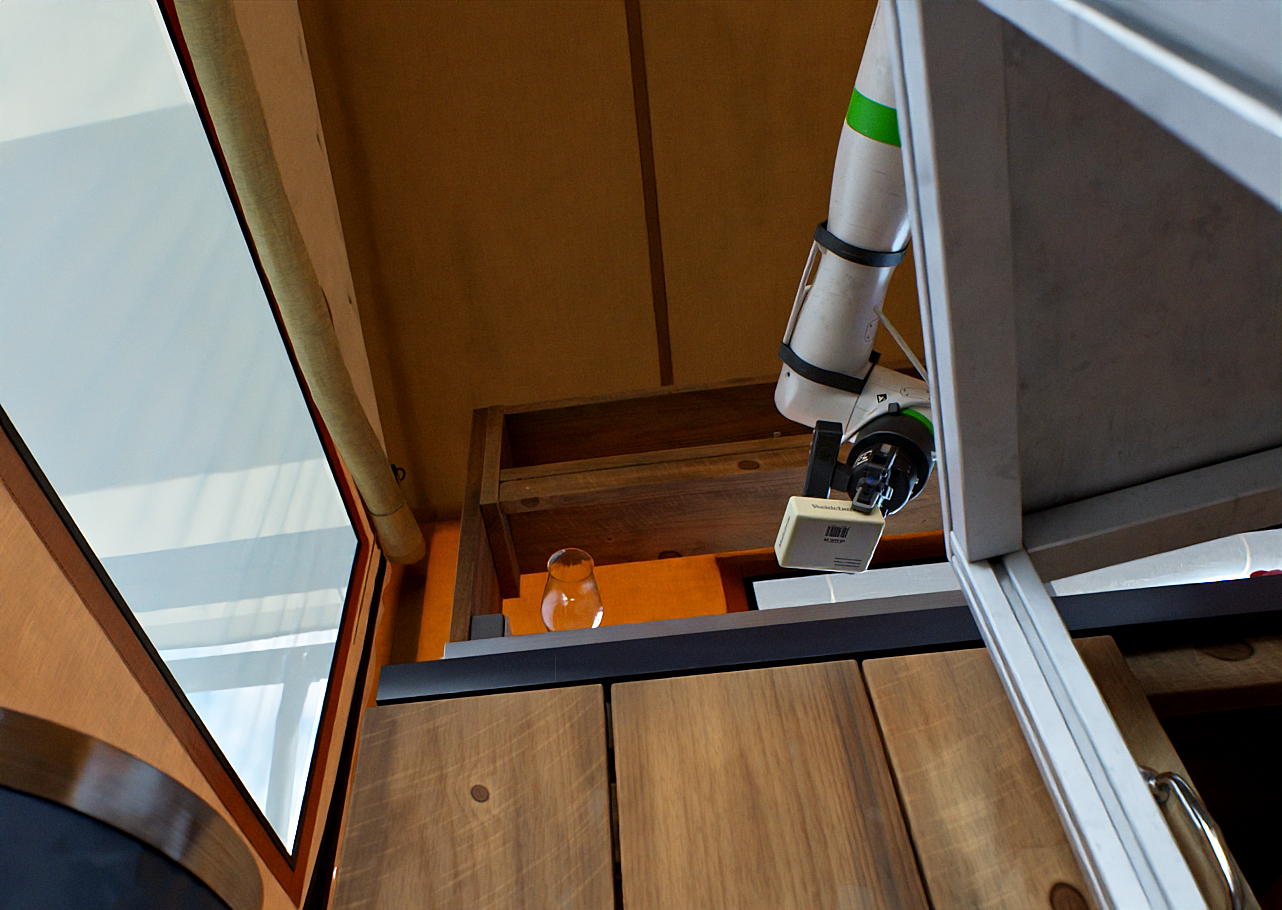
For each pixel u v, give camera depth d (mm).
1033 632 571
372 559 1878
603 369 1967
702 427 1801
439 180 1823
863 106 952
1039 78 432
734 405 1765
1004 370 509
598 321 1924
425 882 631
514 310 1921
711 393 1746
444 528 2049
